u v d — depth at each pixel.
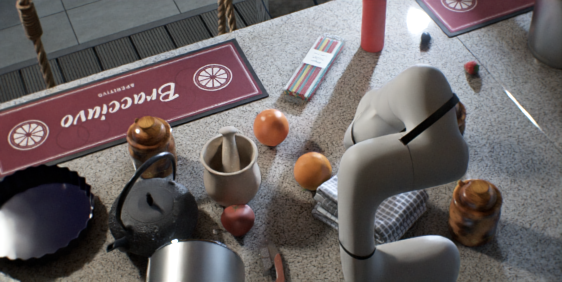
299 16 2.073
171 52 2.000
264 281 1.553
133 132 1.670
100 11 3.628
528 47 1.964
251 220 1.597
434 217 1.637
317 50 1.952
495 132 1.784
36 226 1.657
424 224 1.627
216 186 1.613
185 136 1.811
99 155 1.783
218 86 1.907
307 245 1.604
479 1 2.080
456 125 1.110
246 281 1.554
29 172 1.727
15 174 1.715
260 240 1.616
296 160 1.752
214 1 3.641
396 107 1.142
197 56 1.980
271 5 2.624
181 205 1.585
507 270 1.547
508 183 1.687
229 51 1.987
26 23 2.014
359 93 1.880
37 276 1.578
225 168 1.631
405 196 1.589
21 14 1.999
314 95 1.881
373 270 1.188
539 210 1.638
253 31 2.040
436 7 2.070
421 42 1.989
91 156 1.782
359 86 1.895
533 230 1.606
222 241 1.618
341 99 1.869
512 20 2.033
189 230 1.579
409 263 1.212
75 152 1.786
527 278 1.533
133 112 1.861
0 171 1.757
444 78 1.124
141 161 1.682
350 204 1.114
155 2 3.654
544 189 1.673
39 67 3.397
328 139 1.788
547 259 1.560
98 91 1.912
